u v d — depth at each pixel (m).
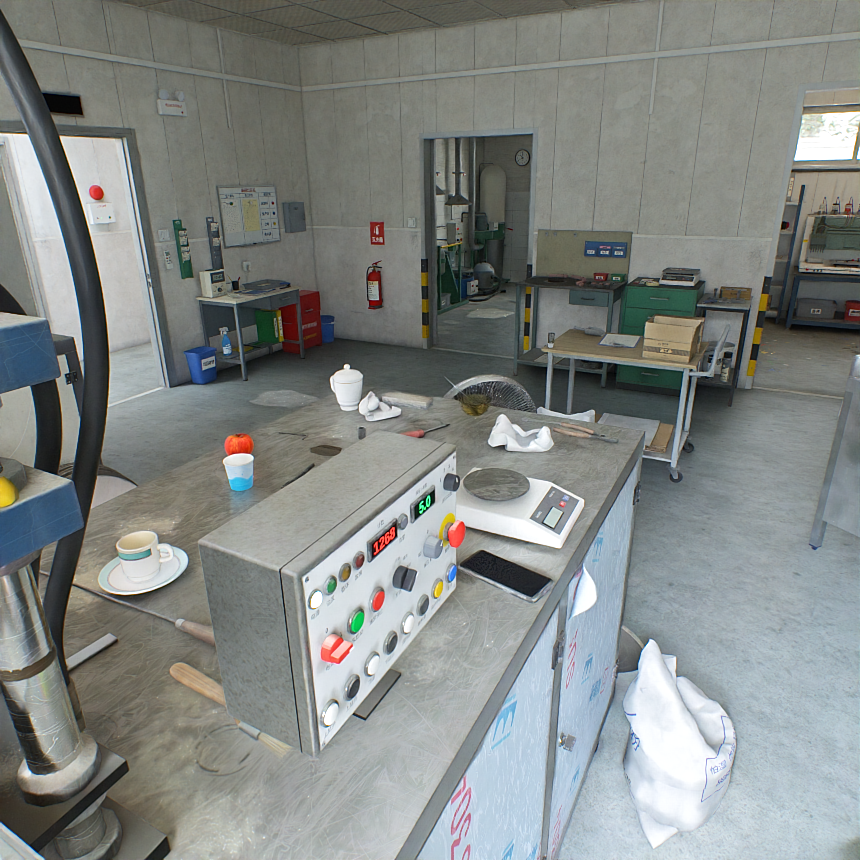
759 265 5.105
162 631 0.977
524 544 1.192
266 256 6.524
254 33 5.795
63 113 4.489
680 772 1.678
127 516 1.314
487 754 0.878
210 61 5.531
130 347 7.128
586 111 5.341
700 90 4.905
